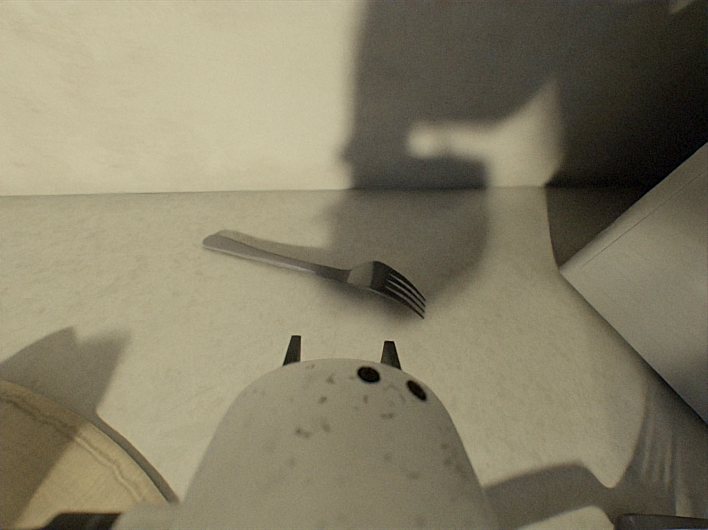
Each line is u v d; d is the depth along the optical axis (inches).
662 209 6.61
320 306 7.18
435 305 7.79
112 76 6.84
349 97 8.71
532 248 10.50
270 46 7.19
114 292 6.58
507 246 10.34
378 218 10.38
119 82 6.96
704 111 13.54
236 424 2.40
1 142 7.29
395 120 9.72
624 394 6.68
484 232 10.78
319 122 9.08
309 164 10.21
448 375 6.36
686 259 6.27
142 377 5.38
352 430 2.14
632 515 4.81
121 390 5.17
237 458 2.05
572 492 5.09
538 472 5.24
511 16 8.08
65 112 7.15
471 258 9.52
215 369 5.69
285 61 7.53
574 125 12.06
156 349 5.79
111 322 6.06
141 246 7.71
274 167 9.94
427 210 11.30
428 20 7.63
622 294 7.58
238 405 2.66
